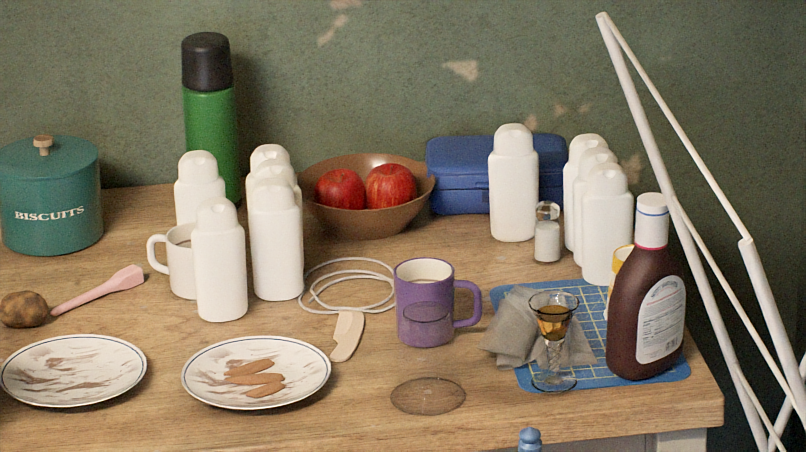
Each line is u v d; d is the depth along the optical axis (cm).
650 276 295.4
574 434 296.5
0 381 302.8
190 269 323.6
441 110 365.2
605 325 315.6
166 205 354.1
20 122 356.0
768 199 379.9
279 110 361.3
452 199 346.5
